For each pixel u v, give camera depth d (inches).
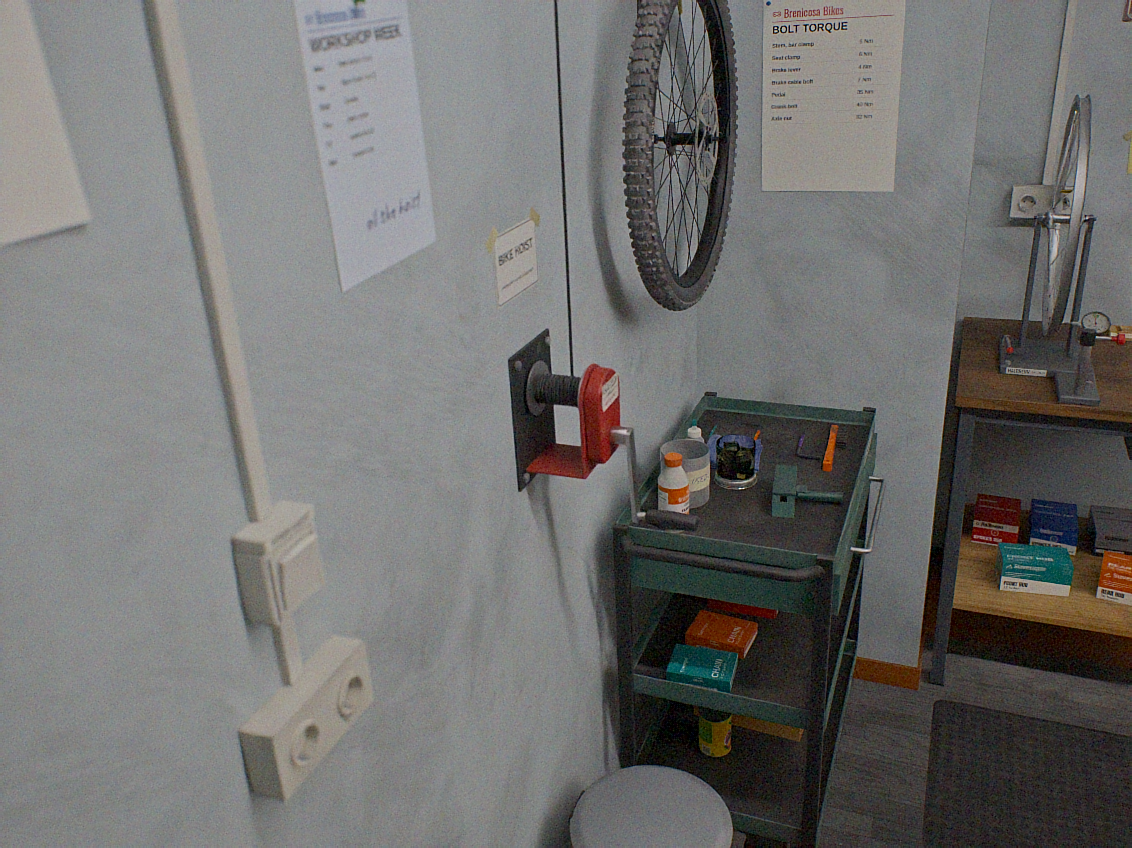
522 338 59.59
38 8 27.20
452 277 50.66
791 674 81.79
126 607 32.40
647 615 92.84
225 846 38.43
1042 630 113.89
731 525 76.73
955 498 97.40
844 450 87.86
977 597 102.81
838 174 88.33
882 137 85.79
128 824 33.52
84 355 29.80
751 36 86.65
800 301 94.14
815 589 70.07
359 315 43.17
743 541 74.45
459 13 48.56
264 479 37.49
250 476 36.74
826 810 90.92
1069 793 91.11
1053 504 113.85
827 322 93.95
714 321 98.17
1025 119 104.24
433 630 52.75
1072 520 110.39
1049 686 105.03
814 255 91.96
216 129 33.96
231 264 35.33
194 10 32.48
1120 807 89.34
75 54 28.44
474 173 51.72
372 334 44.28
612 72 69.21
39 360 28.36
